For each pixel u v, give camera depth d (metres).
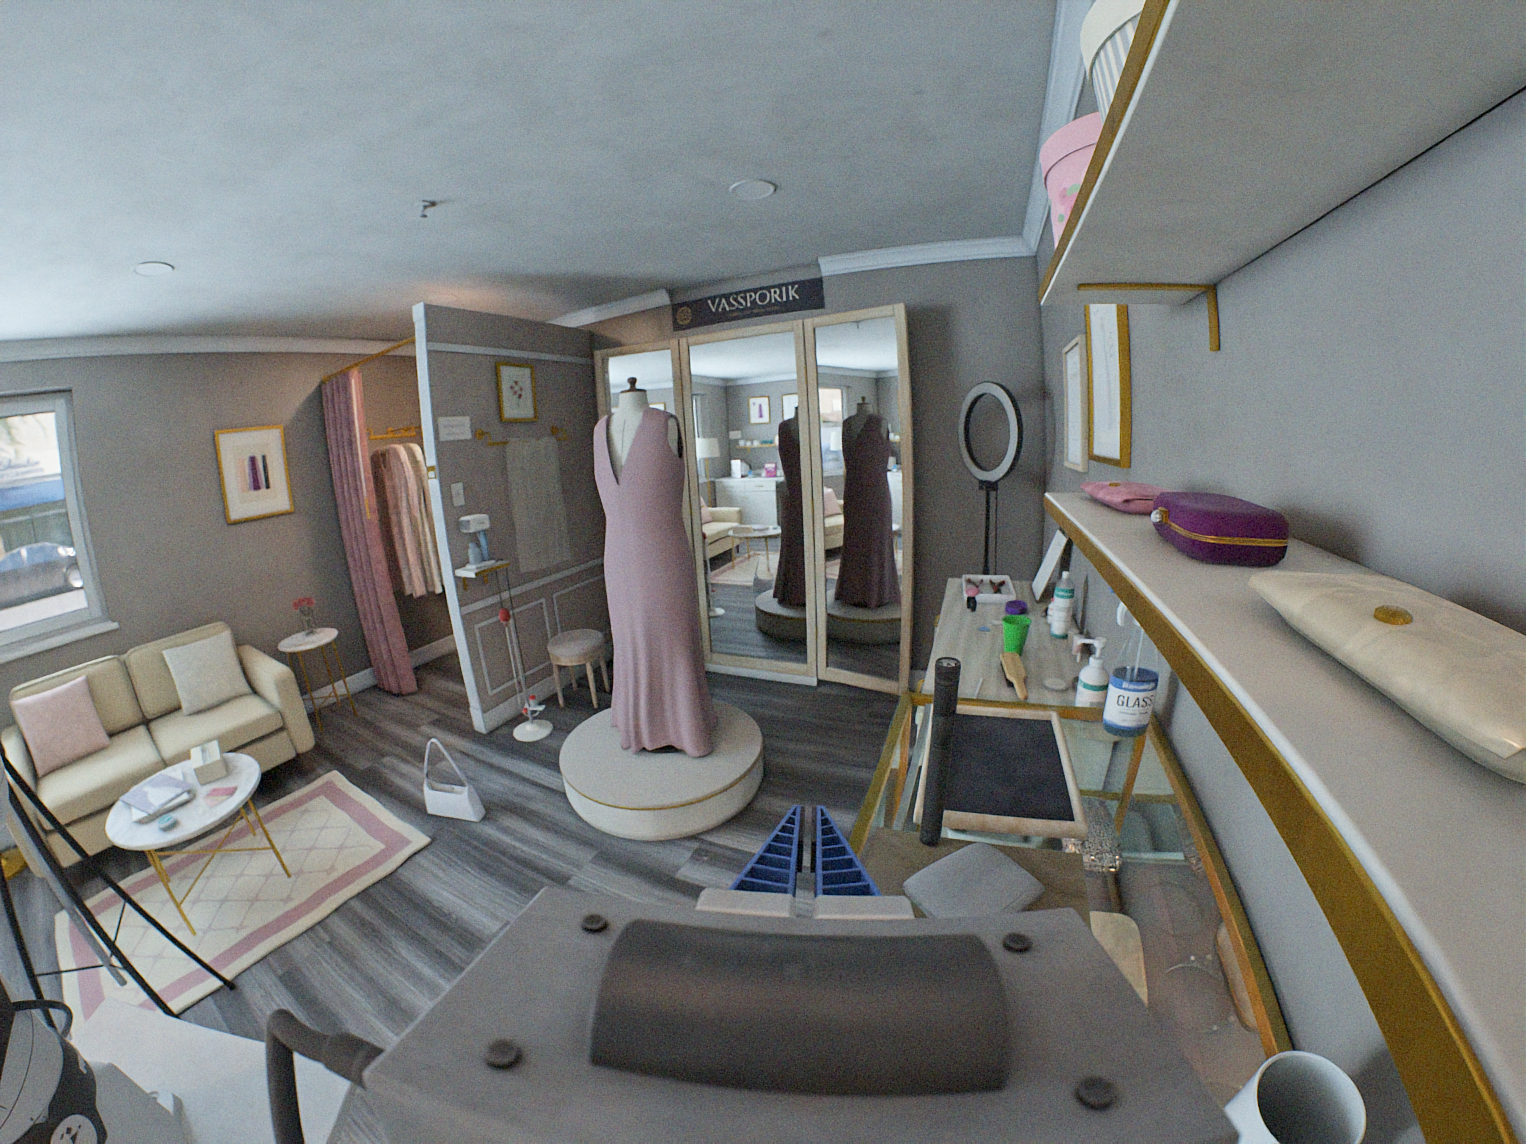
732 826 1.947
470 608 2.618
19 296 0.963
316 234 1.504
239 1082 0.228
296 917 1.323
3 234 0.659
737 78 1.082
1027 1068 0.057
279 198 1.193
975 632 1.572
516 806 2.087
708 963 0.076
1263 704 0.148
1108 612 1.164
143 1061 0.205
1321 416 0.333
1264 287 0.401
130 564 1.900
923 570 2.791
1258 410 0.453
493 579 2.769
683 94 1.140
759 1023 0.066
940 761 0.541
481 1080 0.057
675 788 1.926
